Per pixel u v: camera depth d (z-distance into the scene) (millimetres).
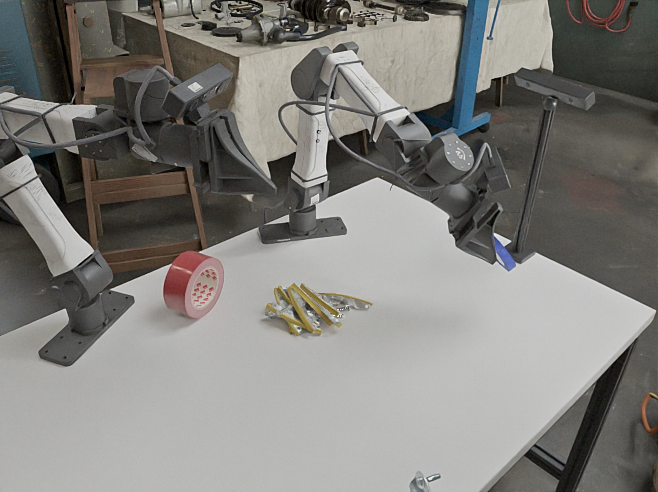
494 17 3177
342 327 1120
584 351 1076
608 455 1765
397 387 994
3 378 988
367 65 2963
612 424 1866
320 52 1061
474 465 866
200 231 2229
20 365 1014
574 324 1139
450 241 1381
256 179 797
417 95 3321
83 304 1019
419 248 1353
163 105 718
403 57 3118
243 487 828
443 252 1342
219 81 773
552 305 1188
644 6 4325
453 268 1290
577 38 4771
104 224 2823
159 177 2136
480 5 3243
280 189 3157
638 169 3476
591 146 3745
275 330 1108
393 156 1007
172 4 3007
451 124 3670
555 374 1026
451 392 987
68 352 1030
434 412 950
